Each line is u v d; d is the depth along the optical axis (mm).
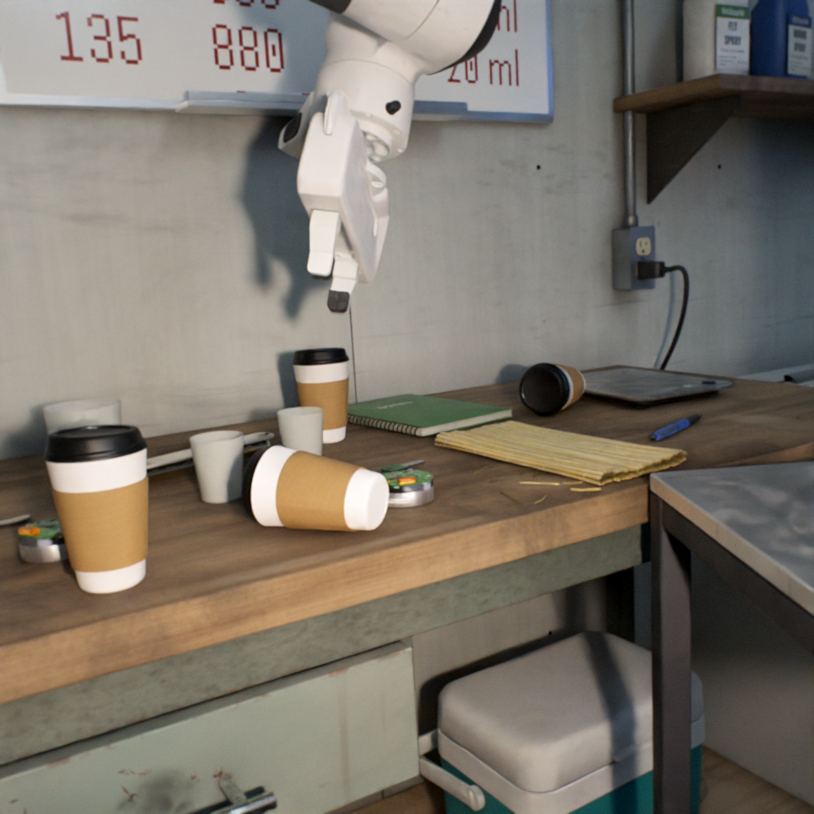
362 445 1005
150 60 1064
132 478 585
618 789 1072
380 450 974
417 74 772
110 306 1090
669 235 1572
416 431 1036
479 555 694
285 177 1188
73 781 561
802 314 1792
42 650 530
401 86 755
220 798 616
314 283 1228
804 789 1428
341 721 660
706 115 1400
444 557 676
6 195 1016
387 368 1305
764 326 1736
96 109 1055
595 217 1478
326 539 680
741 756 1531
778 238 1726
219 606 586
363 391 1289
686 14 1398
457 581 716
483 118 1320
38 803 552
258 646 630
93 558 582
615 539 803
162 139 1099
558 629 1547
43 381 1061
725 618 1520
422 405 1172
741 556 592
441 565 676
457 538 680
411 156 1283
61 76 1016
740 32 1393
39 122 1025
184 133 1112
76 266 1064
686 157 1445
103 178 1068
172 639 571
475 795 1080
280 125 1175
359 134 696
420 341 1329
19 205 1024
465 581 720
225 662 619
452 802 1153
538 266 1428
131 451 580
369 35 751
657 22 1497
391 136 766
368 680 668
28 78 998
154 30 1062
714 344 1667
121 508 580
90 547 580
